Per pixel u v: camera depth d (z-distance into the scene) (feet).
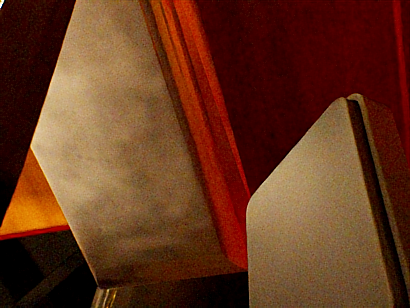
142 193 0.540
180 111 0.495
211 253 0.576
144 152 0.515
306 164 0.304
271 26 0.631
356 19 0.619
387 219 0.242
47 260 3.441
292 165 0.317
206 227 0.556
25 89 0.192
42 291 4.122
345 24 0.623
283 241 0.299
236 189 0.624
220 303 1.268
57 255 3.413
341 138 0.281
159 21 0.458
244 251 0.602
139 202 0.546
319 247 0.267
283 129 0.698
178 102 0.491
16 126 0.186
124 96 0.486
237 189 0.631
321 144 0.297
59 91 0.489
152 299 1.334
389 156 0.266
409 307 0.215
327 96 0.670
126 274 0.606
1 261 3.473
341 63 0.647
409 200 0.250
